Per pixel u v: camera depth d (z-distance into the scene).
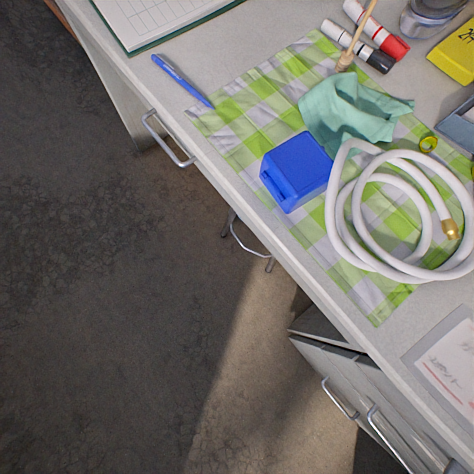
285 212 0.354
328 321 0.688
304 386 0.965
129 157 1.182
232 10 0.459
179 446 0.904
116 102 0.905
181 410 0.932
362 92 0.415
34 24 1.337
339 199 0.359
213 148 0.388
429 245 0.349
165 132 1.188
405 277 0.327
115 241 1.081
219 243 1.094
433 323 0.333
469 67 0.420
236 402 0.945
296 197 0.309
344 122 0.372
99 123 1.223
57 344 0.974
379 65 0.424
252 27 0.451
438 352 0.323
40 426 0.912
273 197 0.362
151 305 1.021
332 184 0.305
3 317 0.993
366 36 0.452
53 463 0.891
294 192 0.309
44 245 1.067
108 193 1.134
